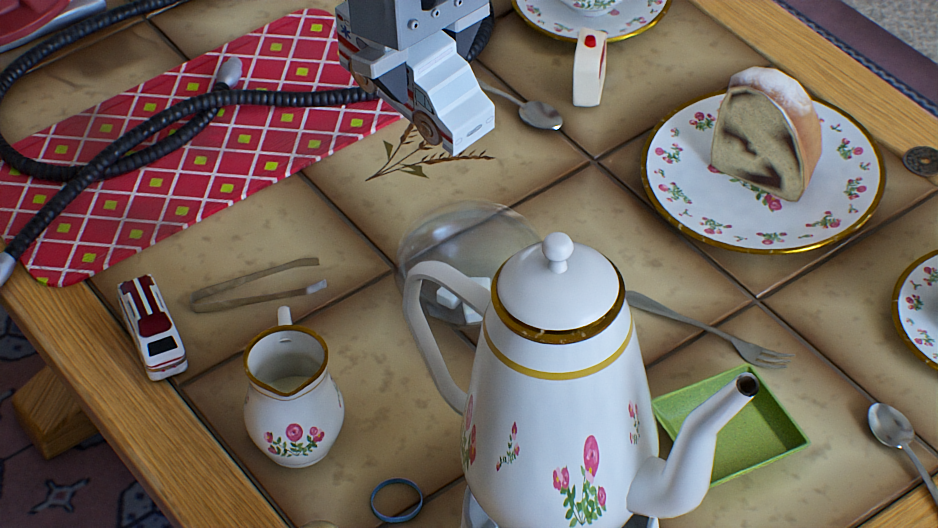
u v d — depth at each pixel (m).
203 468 1.409
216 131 1.657
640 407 1.185
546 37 1.733
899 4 2.635
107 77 1.719
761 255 1.534
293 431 1.364
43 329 1.511
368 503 1.381
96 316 1.518
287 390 1.414
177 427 1.437
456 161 1.625
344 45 1.277
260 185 1.608
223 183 1.611
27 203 1.605
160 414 1.446
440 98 1.230
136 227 1.579
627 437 1.182
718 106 1.637
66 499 2.101
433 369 1.268
